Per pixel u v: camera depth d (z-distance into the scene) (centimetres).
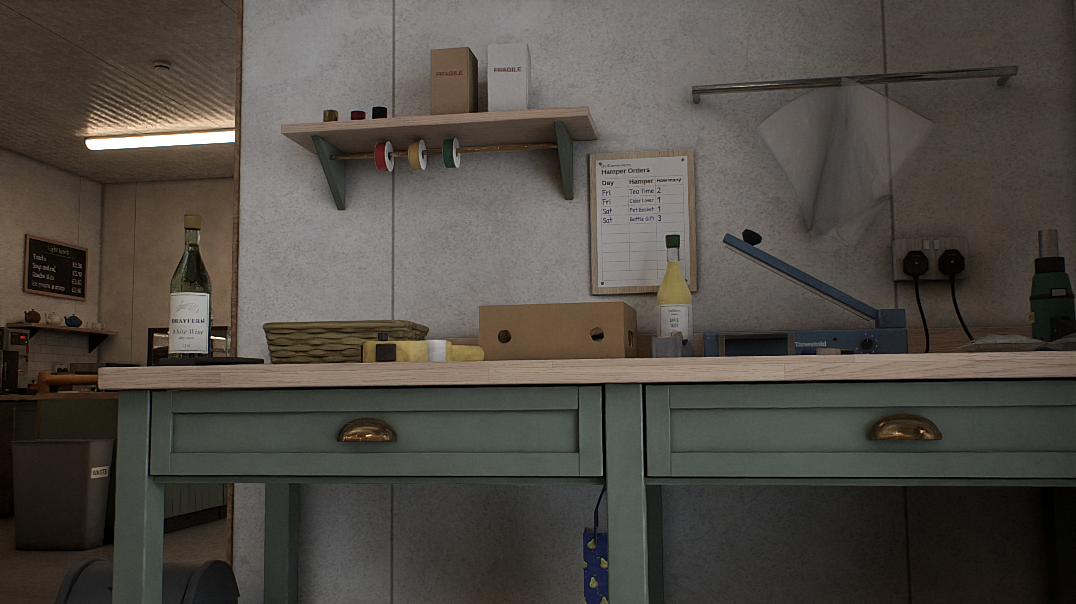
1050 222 208.7
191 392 166.2
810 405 149.0
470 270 229.2
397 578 225.3
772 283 217.3
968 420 145.7
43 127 745.1
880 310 194.4
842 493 210.6
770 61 222.0
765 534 212.5
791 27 221.9
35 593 428.1
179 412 166.3
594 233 224.0
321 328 197.4
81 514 550.1
